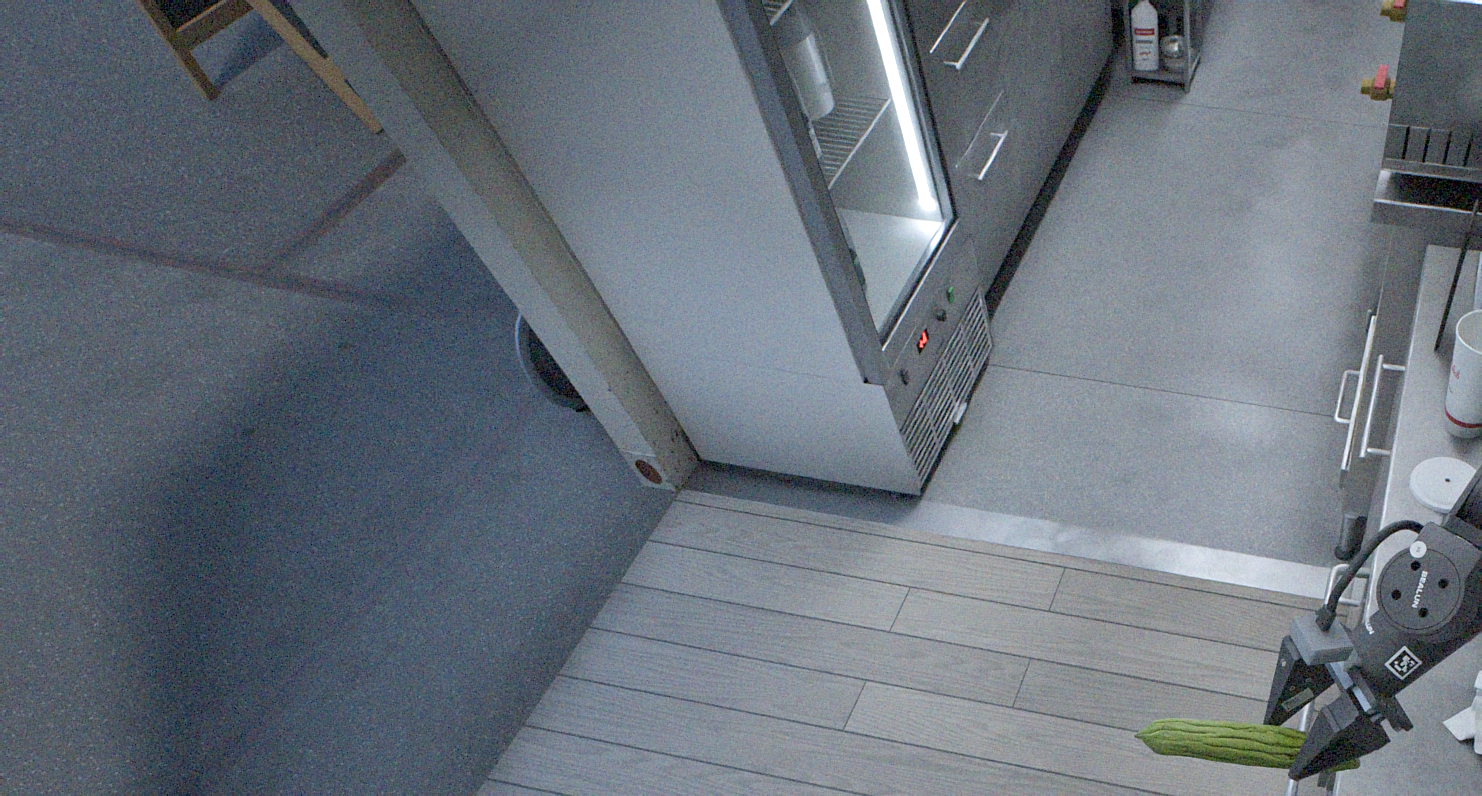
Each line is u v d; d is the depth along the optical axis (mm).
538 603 2232
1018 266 2857
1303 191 3047
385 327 2703
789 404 2178
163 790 1991
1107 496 2396
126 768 2016
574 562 2293
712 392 2200
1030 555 2301
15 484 2394
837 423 2198
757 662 2149
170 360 2619
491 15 1570
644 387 2226
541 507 2380
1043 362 2645
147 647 2165
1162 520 2356
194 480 2411
